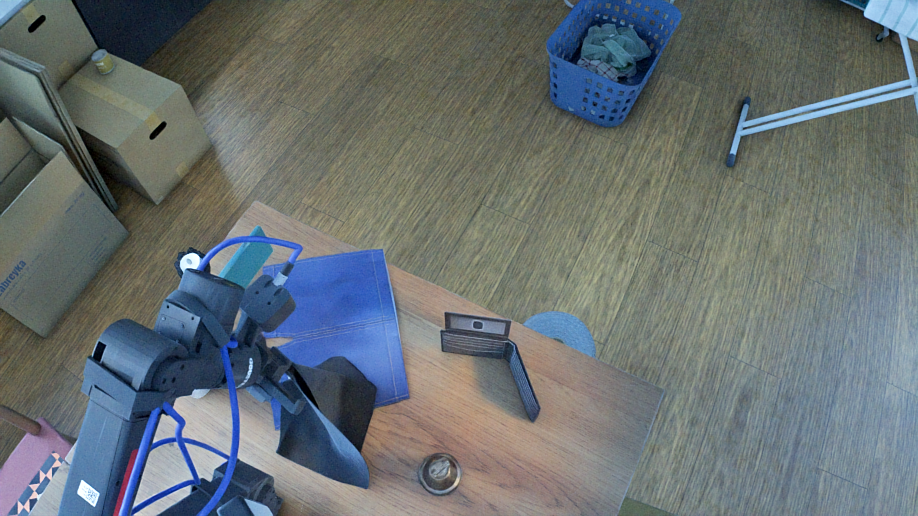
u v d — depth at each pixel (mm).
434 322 1002
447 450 894
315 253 1067
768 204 2051
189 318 503
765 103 2313
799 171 2134
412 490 862
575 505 852
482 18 2537
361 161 2123
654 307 1842
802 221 2016
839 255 1945
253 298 592
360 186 2066
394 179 2083
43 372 1694
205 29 2517
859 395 1684
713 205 2044
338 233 1968
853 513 1500
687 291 1871
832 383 1707
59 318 1788
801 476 1564
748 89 2352
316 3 2596
